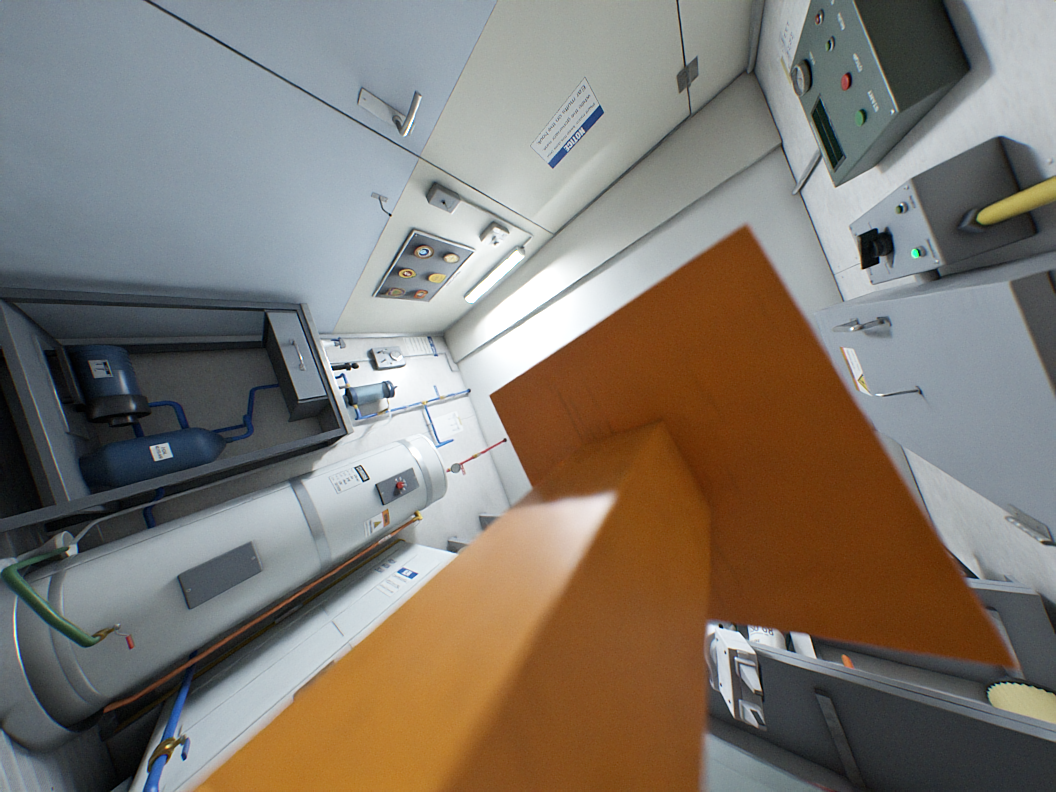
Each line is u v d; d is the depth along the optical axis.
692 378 0.223
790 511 0.202
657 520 0.153
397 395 2.026
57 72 0.490
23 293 0.775
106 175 0.647
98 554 0.797
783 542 0.209
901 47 0.413
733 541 0.231
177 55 0.520
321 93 0.646
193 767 0.626
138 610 0.753
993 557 0.733
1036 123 0.343
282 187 0.814
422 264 1.407
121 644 0.725
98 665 0.698
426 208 1.082
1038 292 0.284
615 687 0.084
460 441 2.330
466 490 2.232
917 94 0.413
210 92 0.580
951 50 0.390
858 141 0.529
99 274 0.865
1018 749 0.447
